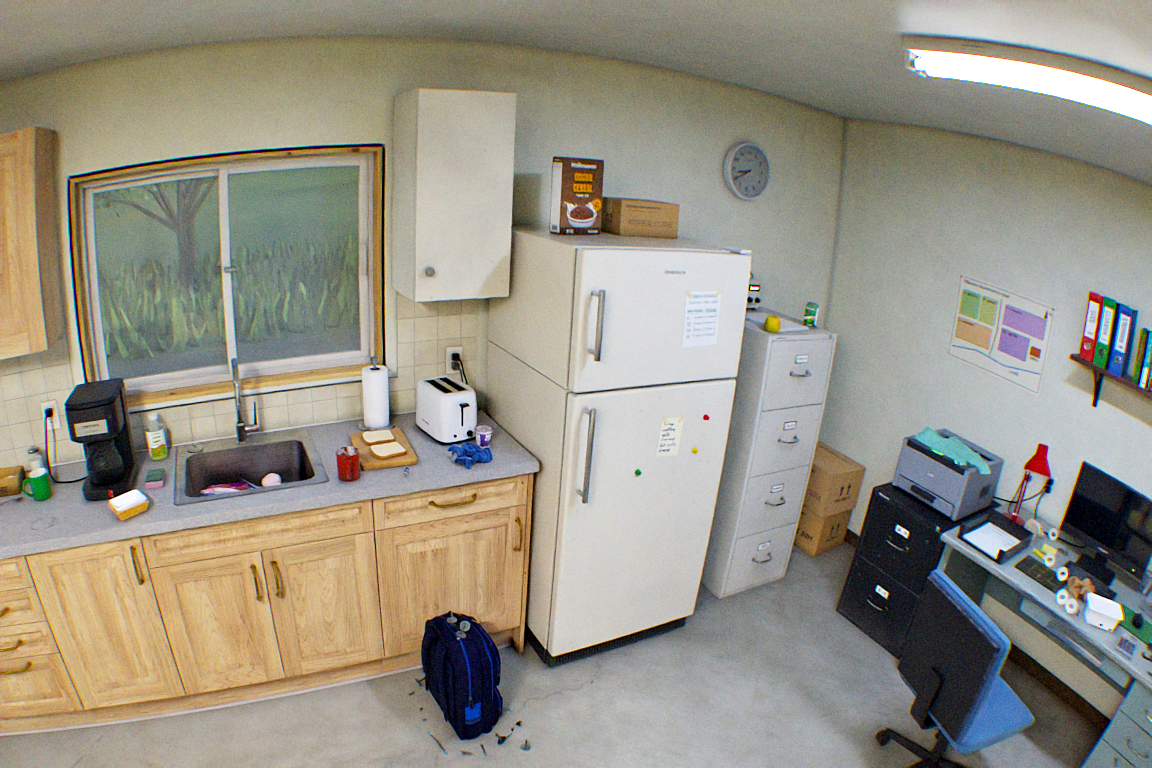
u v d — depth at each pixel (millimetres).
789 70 2187
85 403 1893
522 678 2733
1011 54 996
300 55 2065
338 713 2484
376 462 2350
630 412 2360
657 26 1825
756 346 2779
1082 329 2150
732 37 1815
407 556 2440
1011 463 2656
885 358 3326
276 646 2358
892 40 1356
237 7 1481
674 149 2845
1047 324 2332
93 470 1961
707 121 2848
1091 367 1980
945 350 2941
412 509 2375
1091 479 2068
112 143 1907
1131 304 1857
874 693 2596
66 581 1909
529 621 2870
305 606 2345
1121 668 1556
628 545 2621
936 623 1829
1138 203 1665
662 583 2800
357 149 2317
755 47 1900
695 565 2845
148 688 2195
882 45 1442
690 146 2870
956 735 1690
